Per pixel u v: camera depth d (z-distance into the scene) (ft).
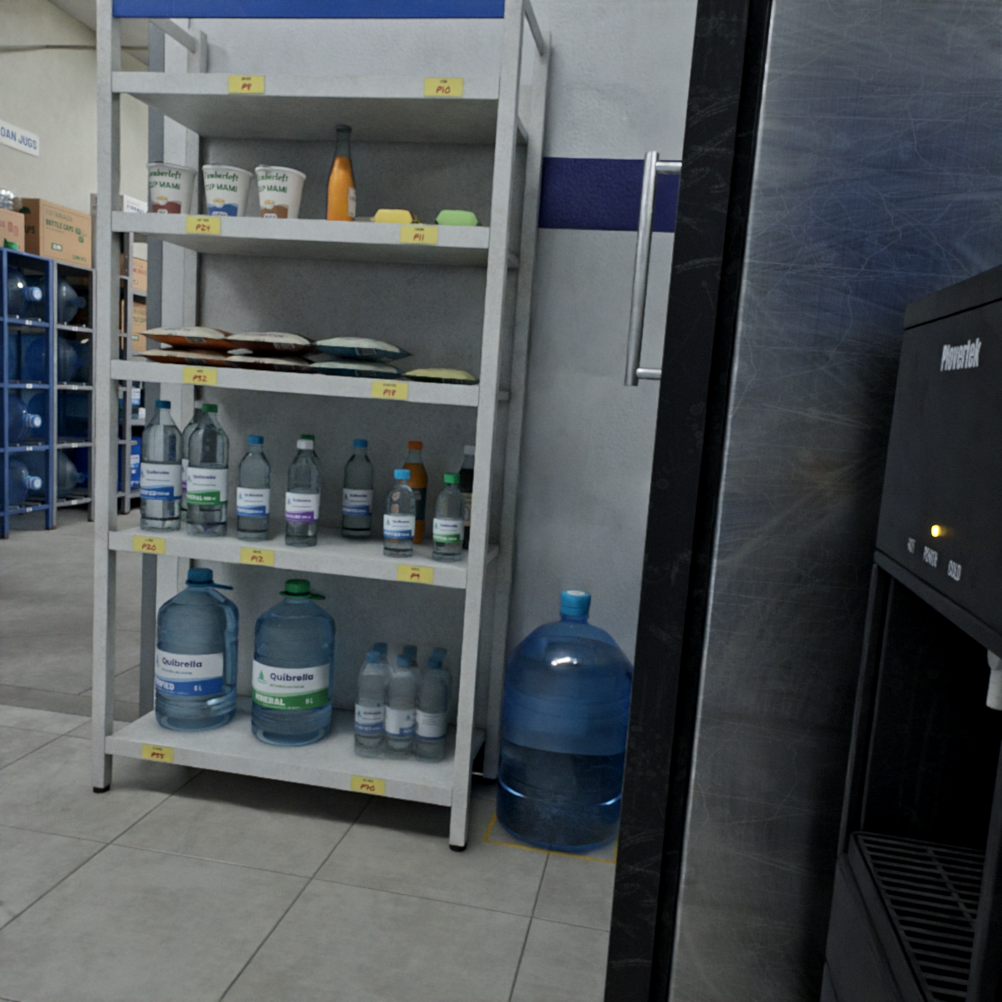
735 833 2.856
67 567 12.561
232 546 5.648
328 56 6.340
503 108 5.014
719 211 2.647
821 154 2.578
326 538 6.173
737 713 2.810
